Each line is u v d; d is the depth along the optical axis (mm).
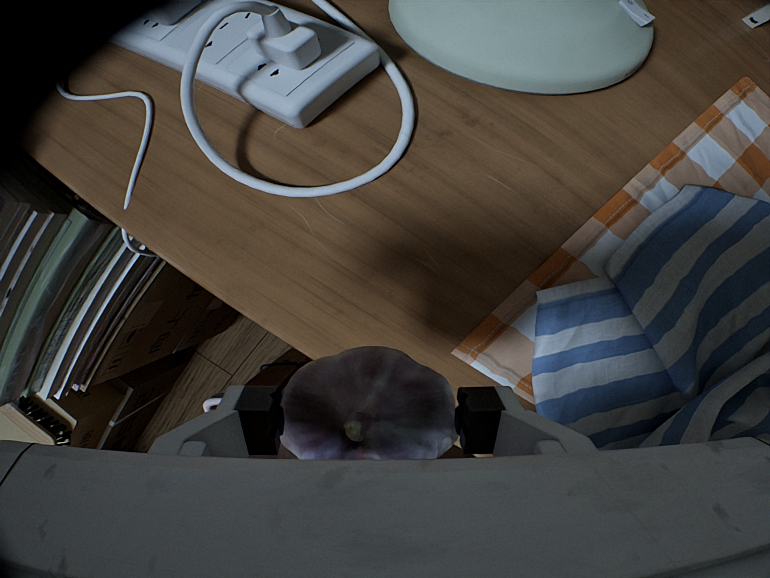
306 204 210
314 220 213
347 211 215
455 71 189
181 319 593
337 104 197
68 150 169
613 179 231
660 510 77
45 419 484
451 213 224
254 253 212
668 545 69
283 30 128
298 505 70
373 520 69
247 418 110
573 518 74
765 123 234
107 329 389
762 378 266
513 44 171
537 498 79
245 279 215
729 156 236
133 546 53
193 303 590
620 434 268
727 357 265
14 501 51
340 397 131
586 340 249
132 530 56
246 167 199
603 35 171
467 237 228
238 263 212
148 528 57
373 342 235
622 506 78
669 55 213
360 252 222
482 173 220
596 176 230
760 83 226
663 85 219
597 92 216
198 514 63
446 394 148
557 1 155
